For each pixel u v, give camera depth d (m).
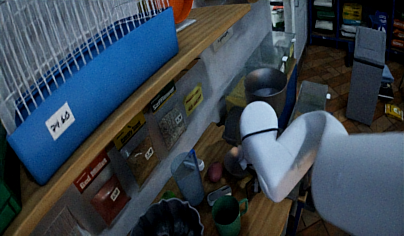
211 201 0.694
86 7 0.469
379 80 1.444
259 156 0.326
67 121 0.251
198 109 0.965
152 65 0.374
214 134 0.976
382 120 1.695
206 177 0.808
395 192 0.086
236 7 0.608
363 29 1.491
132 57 0.332
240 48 1.213
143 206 0.766
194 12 0.700
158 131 0.779
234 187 0.739
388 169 0.098
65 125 0.249
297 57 2.474
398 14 2.020
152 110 0.680
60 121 0.241
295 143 0.309
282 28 2.742
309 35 3.478
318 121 0.286
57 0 0.396
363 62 1.512
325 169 0.173
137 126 0.638
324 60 2.854
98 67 0.281
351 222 0.130
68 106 0.249
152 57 0.370
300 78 2.681
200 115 0.986
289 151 0.307
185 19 0.626
